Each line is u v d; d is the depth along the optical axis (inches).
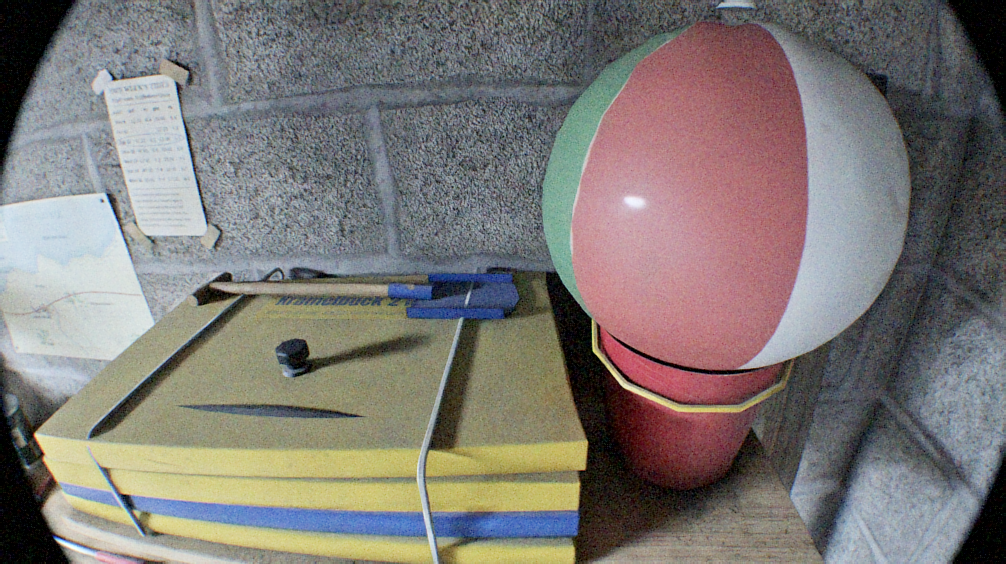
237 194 23.06
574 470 13.07
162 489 12.99
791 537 14.17
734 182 9.16
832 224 9.00
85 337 27.78
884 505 25.50
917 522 22.32
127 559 22.61
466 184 22.30
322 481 12.81
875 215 9.13
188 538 14.39
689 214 9.63
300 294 20.76
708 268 9.75
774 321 10.09
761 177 8.97
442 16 19.07
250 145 21.90
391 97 20.63
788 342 10.70
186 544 14.16
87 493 13.67
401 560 13.75
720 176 9.25
